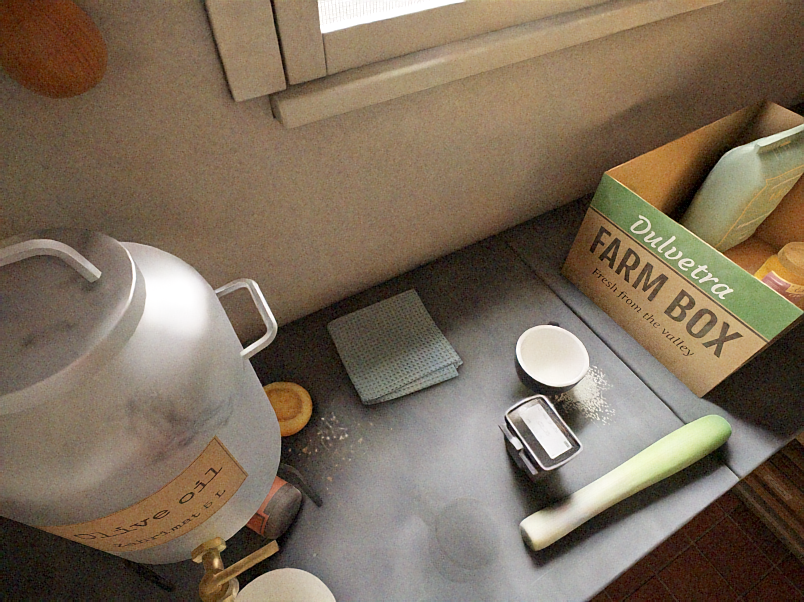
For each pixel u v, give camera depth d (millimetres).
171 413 238
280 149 489
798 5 798
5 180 381
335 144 520
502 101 604
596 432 596
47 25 281
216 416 275
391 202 633
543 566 503
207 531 337
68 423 215
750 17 751
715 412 613
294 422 568
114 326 220
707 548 1321
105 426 220
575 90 661
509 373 648
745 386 637
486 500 545
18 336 216
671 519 533
